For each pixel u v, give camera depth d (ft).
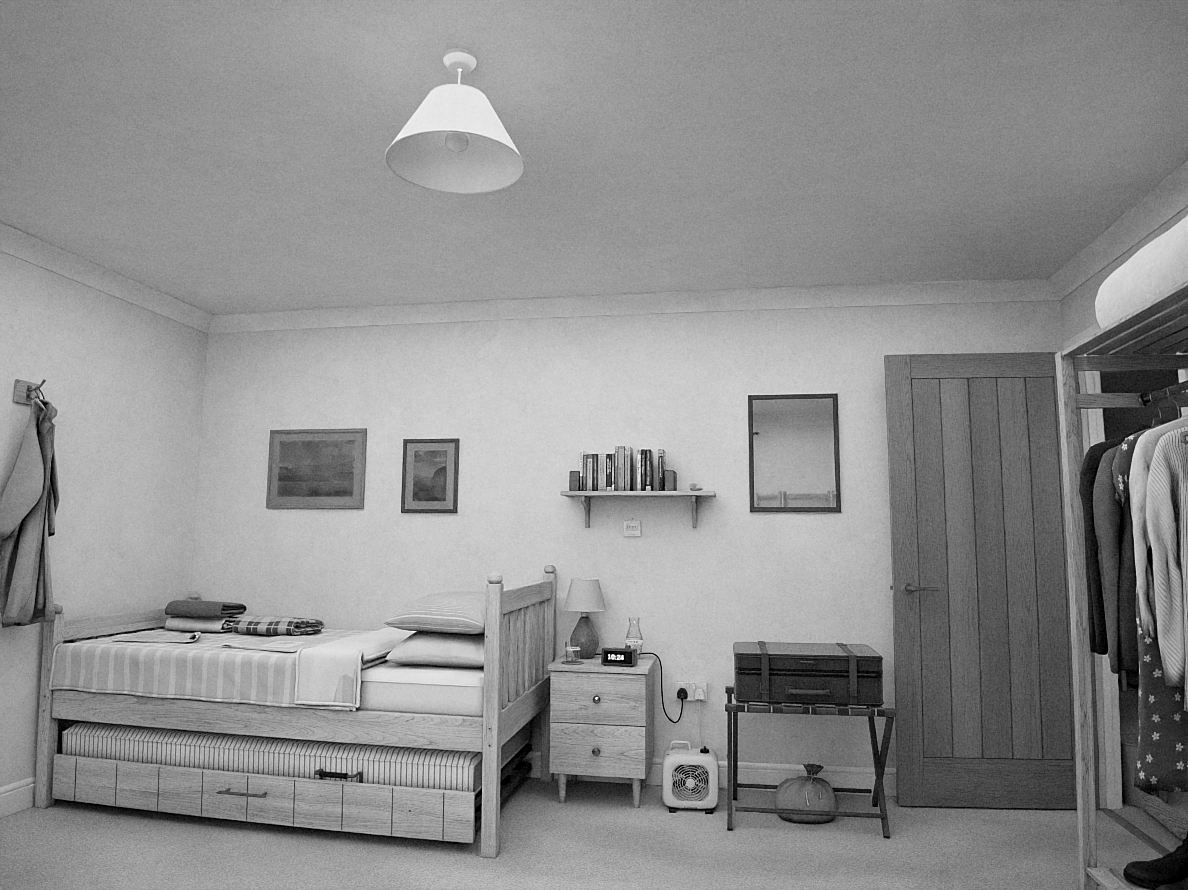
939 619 11.207
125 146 7.928
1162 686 6.594
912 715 11.095
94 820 9.961
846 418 12.293
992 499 11.306
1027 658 10.975
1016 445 11.349
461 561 13.074
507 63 6.570
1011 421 11.400
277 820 9.702
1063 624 10.962
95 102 7.080
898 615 11.290
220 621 12.131
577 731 11.101
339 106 7.235
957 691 11.052
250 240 10.579
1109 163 8.080
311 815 9.634
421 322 13.685
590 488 12.304
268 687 9.920
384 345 13.786
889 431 11.623
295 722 9.843
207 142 7.880
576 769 11.038
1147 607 6.455
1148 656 6.640
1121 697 18.340
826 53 6.364
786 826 10.279
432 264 11.540
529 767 12.059
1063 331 11.860
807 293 12.469
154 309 12.983
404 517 13.337
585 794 11.599
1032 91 6.808
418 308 13.553
